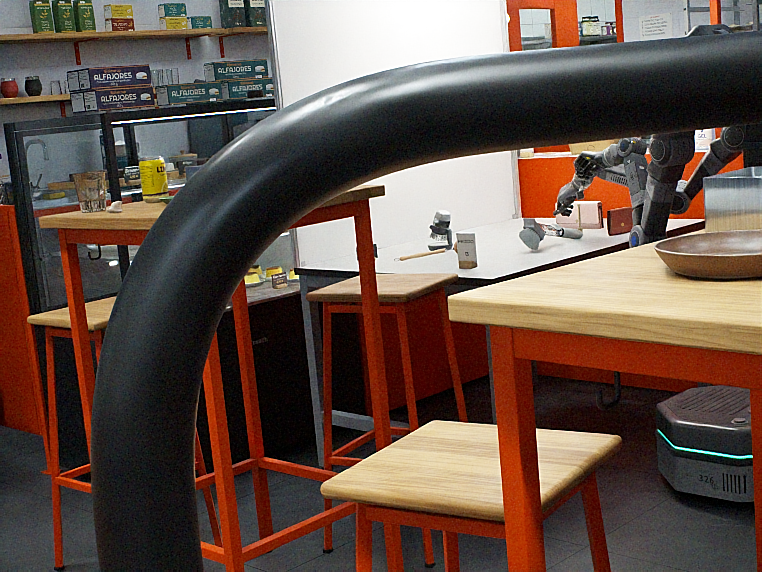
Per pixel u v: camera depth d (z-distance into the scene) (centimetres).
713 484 335.5
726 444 330.3
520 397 121.9
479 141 33.6
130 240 263.5
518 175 474.2
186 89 414.0
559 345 116.0
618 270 127.7
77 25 596.4
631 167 348.7
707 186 144.4
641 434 412.6
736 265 113.9
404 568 315.2
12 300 427.2
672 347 106.1
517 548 125.1
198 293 31.5
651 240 339.9
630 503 347.4
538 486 124.8
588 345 113.3
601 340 112.0
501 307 116.4
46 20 579.7
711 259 114.5
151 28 644.5
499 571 307.5
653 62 34.7
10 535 369.5
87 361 287.9
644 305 107.2
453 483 153.8
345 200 274.7
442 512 149.1
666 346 106.6
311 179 32.1
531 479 123.9
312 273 386.8
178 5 634.1
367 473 161.2
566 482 151.6
